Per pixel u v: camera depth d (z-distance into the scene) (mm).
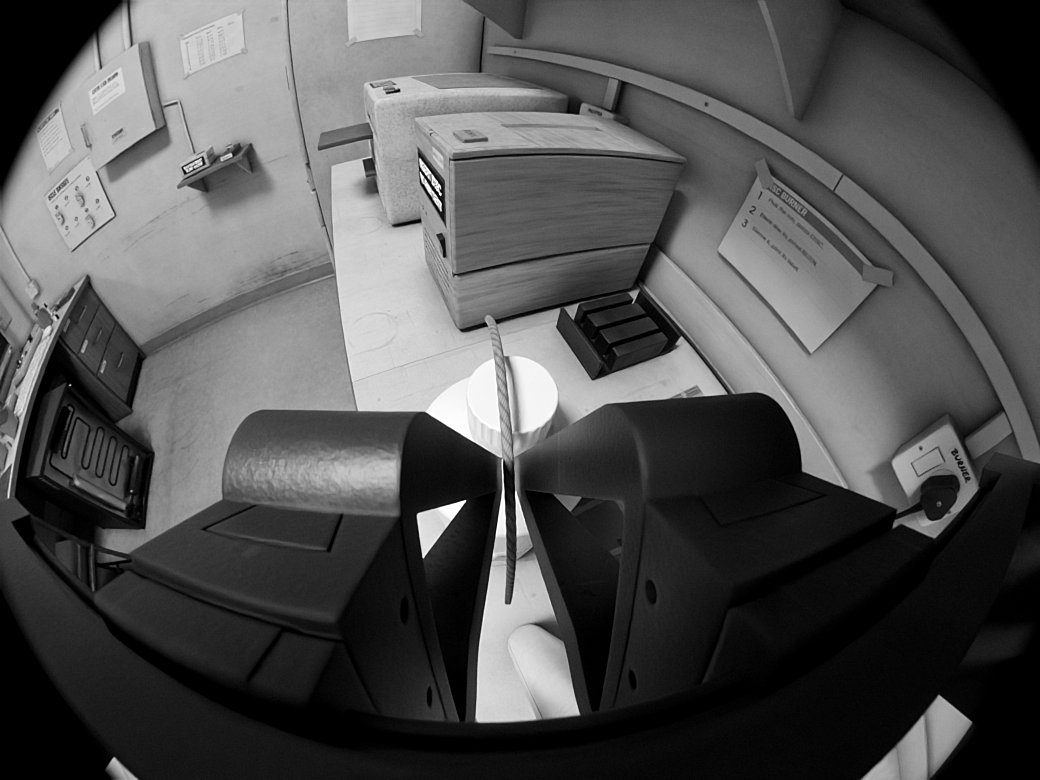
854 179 192
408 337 426
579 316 450
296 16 357
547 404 111
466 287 374
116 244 736
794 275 306
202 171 772
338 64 551
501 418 95
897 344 213
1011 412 79
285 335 1495
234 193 1057
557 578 55
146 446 1020
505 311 439
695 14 220
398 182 490
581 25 382
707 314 448
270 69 697
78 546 348
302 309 1602
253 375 1344
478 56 704
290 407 1289
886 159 147
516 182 286
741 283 390
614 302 453
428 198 351
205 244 1141
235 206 1110
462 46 657
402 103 375
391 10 472
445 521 150
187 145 712
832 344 293
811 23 98
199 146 760
